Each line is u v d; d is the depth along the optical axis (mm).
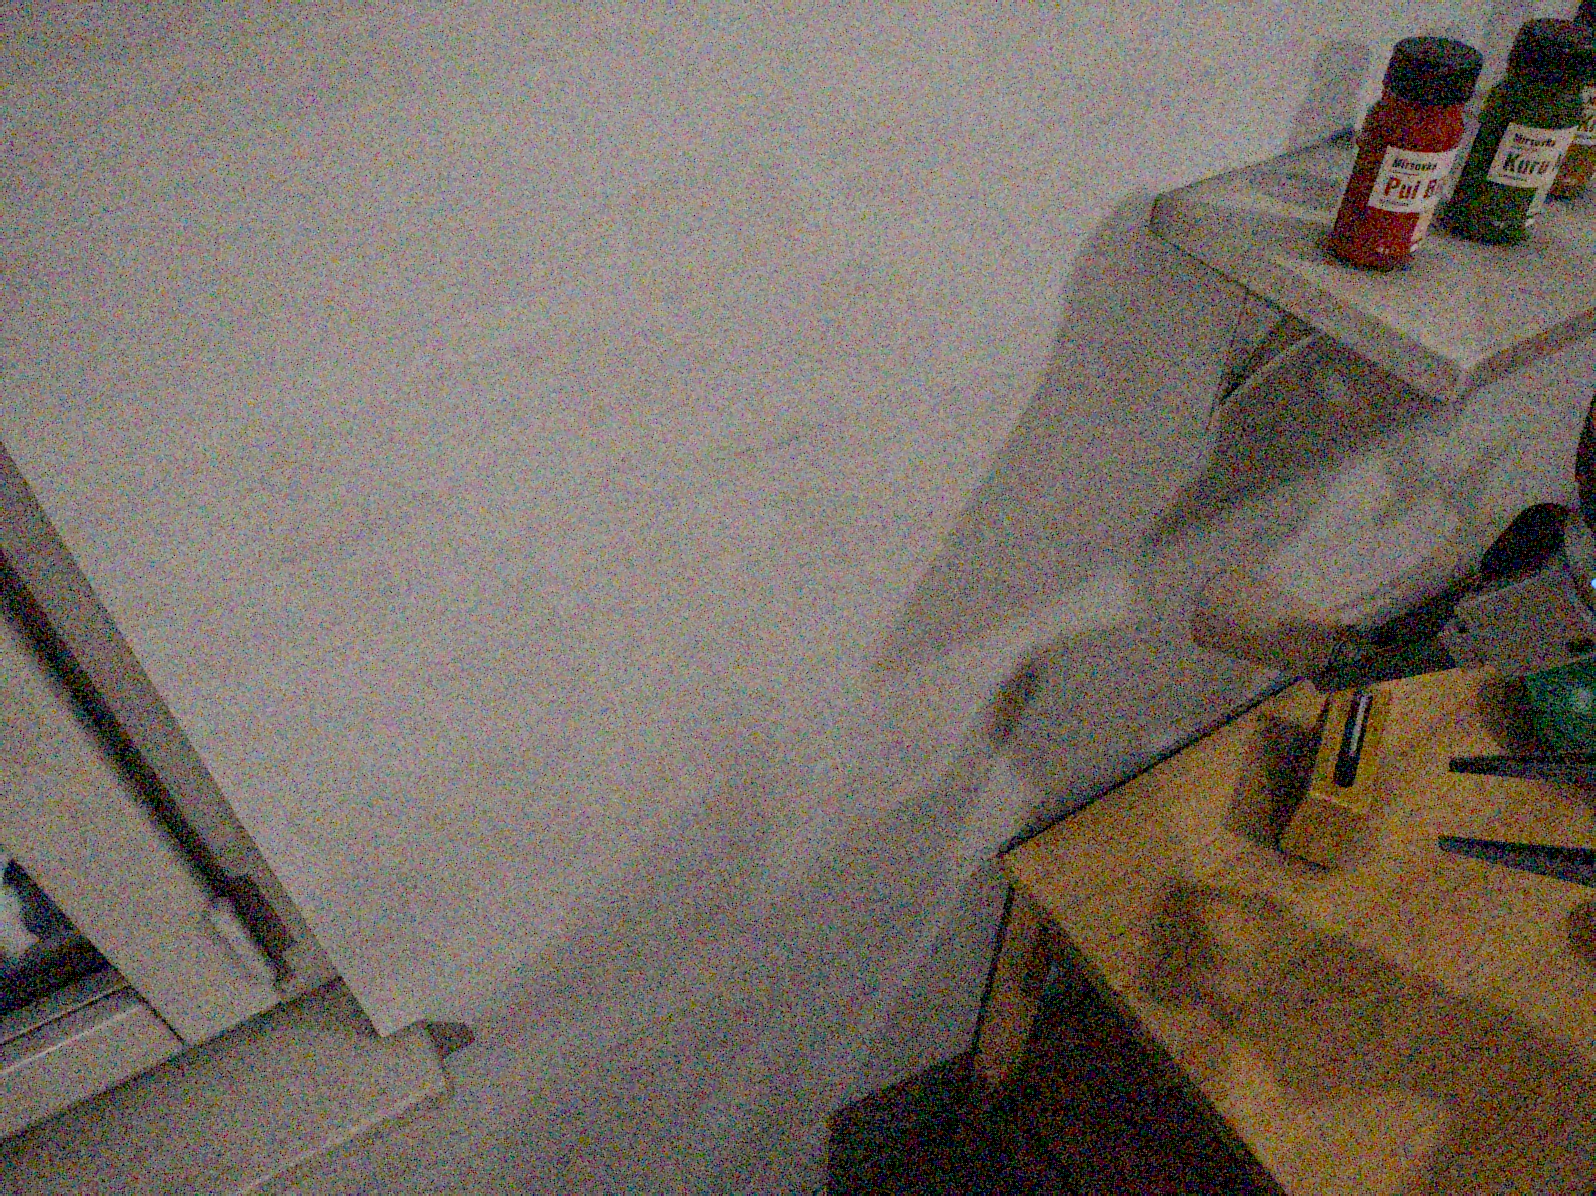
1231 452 854
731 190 482
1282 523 980
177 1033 675
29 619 488
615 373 508
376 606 517
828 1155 1412
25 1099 637
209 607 470
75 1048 633
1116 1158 1375
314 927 629
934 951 1165
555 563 559
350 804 585
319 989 755
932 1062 1400
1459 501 1184
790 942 969
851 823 894
